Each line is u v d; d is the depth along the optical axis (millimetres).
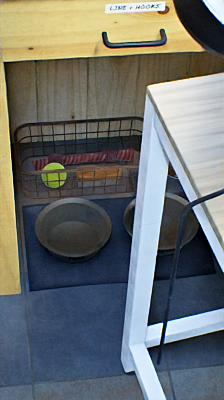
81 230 2126
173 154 1205
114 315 1972
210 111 1227
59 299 1995
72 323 1953
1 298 1990
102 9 1382
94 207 2103
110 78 2200
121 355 1854
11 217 1782
